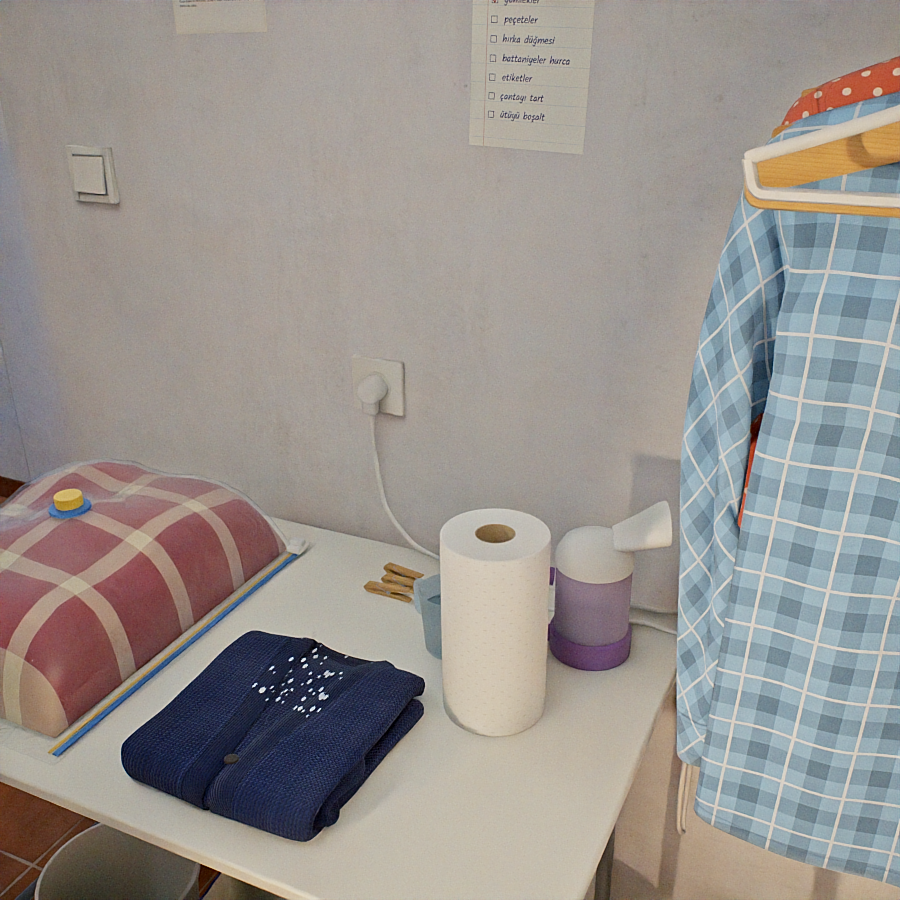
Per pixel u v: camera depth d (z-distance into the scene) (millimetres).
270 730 1023
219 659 1141
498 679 1042
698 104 1076
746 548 858
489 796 995
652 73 1084
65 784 1017
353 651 1144
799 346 771
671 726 1423
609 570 1125
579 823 960
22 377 3007
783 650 886
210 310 1487
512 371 1306
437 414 1384
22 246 2788
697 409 847
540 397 1303
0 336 2977
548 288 1237
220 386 1538
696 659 948
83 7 1370
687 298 1166
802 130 722
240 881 1435
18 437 3128
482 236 1248
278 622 1282
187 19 1306
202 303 1488
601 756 1046
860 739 895
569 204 1183
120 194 1473
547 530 1037
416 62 1195
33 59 1443
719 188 1102
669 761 1450
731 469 841
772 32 1018
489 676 1040
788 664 889
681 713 975
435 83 1195
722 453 835
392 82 1218
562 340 1257
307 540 1480
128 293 1544
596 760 1040
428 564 1412
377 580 1374
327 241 1350
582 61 1110
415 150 1241
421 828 957
